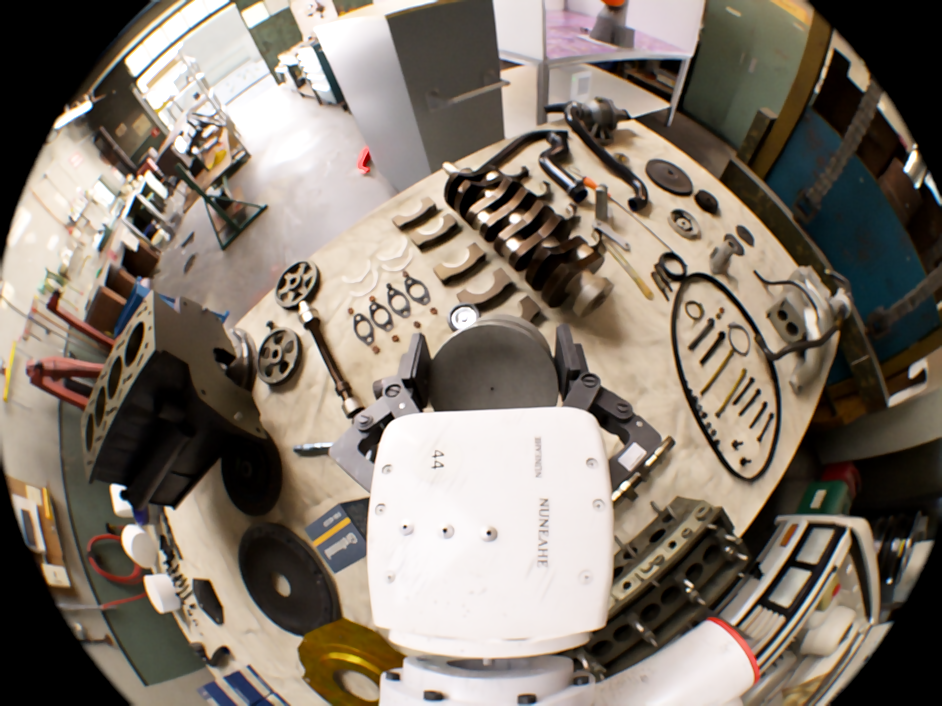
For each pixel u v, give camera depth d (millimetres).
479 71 741
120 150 1334
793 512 956
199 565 478
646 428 140
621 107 1599
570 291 522
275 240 1792
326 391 583
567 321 575
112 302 1211
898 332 290
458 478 115
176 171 1088
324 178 1930
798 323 439
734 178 766
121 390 249
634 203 638
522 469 116
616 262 603
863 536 241
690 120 1890
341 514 394
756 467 446
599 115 648
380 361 589
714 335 536
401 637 71
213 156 1593
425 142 913
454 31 553
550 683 58
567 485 109
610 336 559
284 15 1900
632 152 709
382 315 617
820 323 400
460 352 188
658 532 410
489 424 134
